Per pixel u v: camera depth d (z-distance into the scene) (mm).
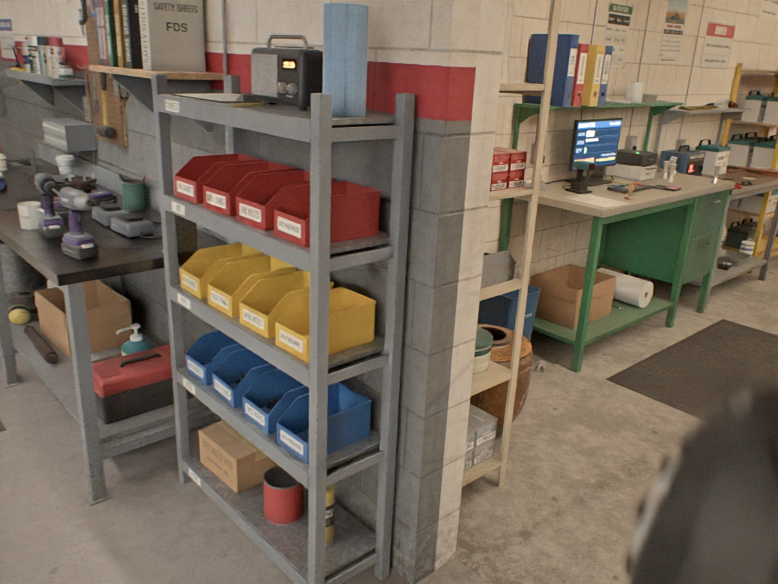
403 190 1762
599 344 4089
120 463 2720
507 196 2203
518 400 2877
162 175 2211
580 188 3751
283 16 2101
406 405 2012
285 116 1624
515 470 2795
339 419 1953
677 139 5090
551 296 3883
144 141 3068
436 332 1889
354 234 1794
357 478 2285
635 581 151
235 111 1790
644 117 4687
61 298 3388
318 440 1806
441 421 2021
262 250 1823
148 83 2727
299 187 1814
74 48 3505
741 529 129
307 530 2212
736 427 148
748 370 3796
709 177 4900
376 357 1897
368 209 1802
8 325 3203
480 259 1931
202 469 2505
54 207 2813
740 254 5421
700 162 4881
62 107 3823
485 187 1858
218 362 2331
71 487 2560
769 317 4669
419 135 1758
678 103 4482
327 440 1941
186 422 2538
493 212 3847
